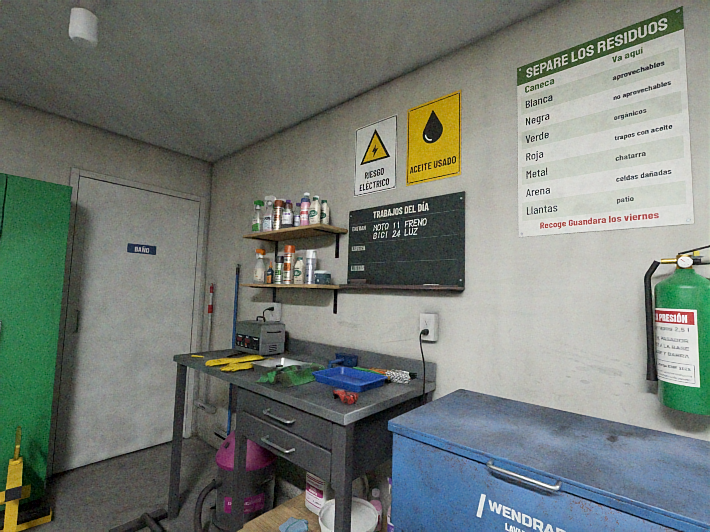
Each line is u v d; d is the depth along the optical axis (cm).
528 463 77.3
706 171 102.0
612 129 117.9
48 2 138.5
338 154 206.2
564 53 129.6
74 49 166.2
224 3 137.1
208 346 286.0
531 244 132.2
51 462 223.8
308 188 221.9
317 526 152.8
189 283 294.4
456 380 147.5
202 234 303.9
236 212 278.9
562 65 129.7
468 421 102.2
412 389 139.1
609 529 66.8
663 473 74.2
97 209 246.7
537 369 127.5
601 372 114.9
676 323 92.6
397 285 162.1
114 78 188.9
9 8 142.0
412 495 95.1
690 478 72.4
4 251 183.3
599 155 119.8
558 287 125.1
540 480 74.3
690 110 105.4
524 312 132.0
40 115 225.5
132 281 262.1
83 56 171.2
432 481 91.6
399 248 170.6
